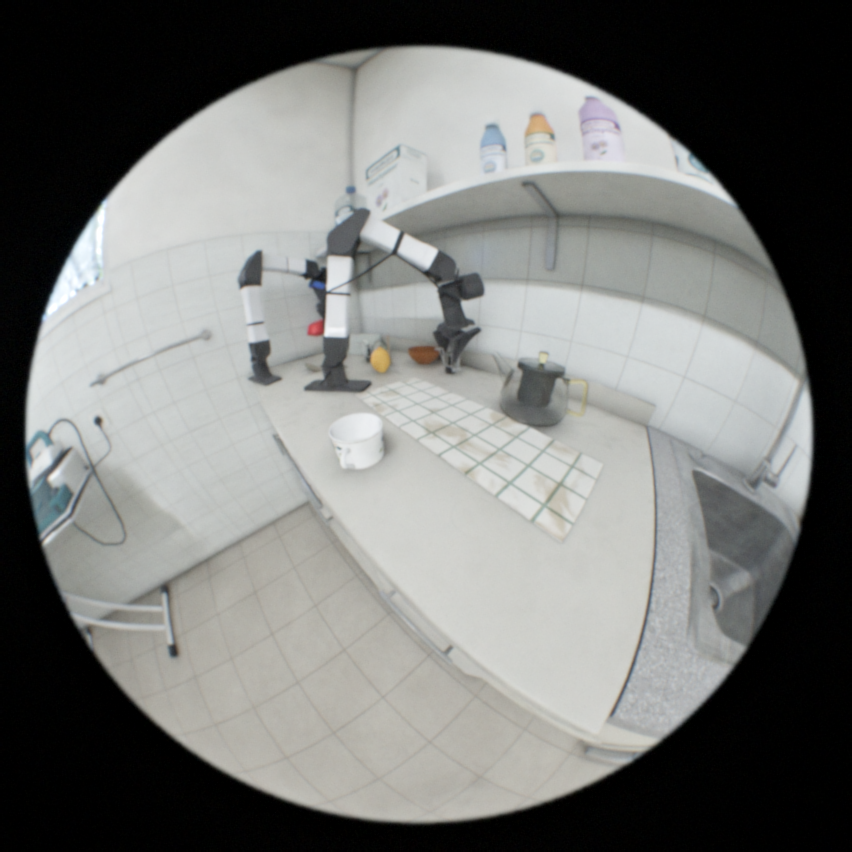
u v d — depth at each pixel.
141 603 0.529
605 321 0.401
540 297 0.489
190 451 0.725
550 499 0.254
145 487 0.585
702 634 0.068
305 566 0.965
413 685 0.551
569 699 0.082
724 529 0.218
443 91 0.225
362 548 0.216
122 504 0.498
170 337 0.522
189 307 0.533
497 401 0.505
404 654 0.655
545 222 0.375
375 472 0.312
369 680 0.561
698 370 0.275
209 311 0.596
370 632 0.727
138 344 0.433
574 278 0.405
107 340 0.325
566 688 0.090
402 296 0.833
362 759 0.285
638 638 0.103
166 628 0.480
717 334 0.212
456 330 0.552
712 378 0.253
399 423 0.418
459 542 0.218
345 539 0.765
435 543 0.218
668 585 0.132
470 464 0.317
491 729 0.382
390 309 0.918
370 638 0.706
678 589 0.123
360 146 0.538
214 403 0.750
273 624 0.698
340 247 0.373
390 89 0.269
